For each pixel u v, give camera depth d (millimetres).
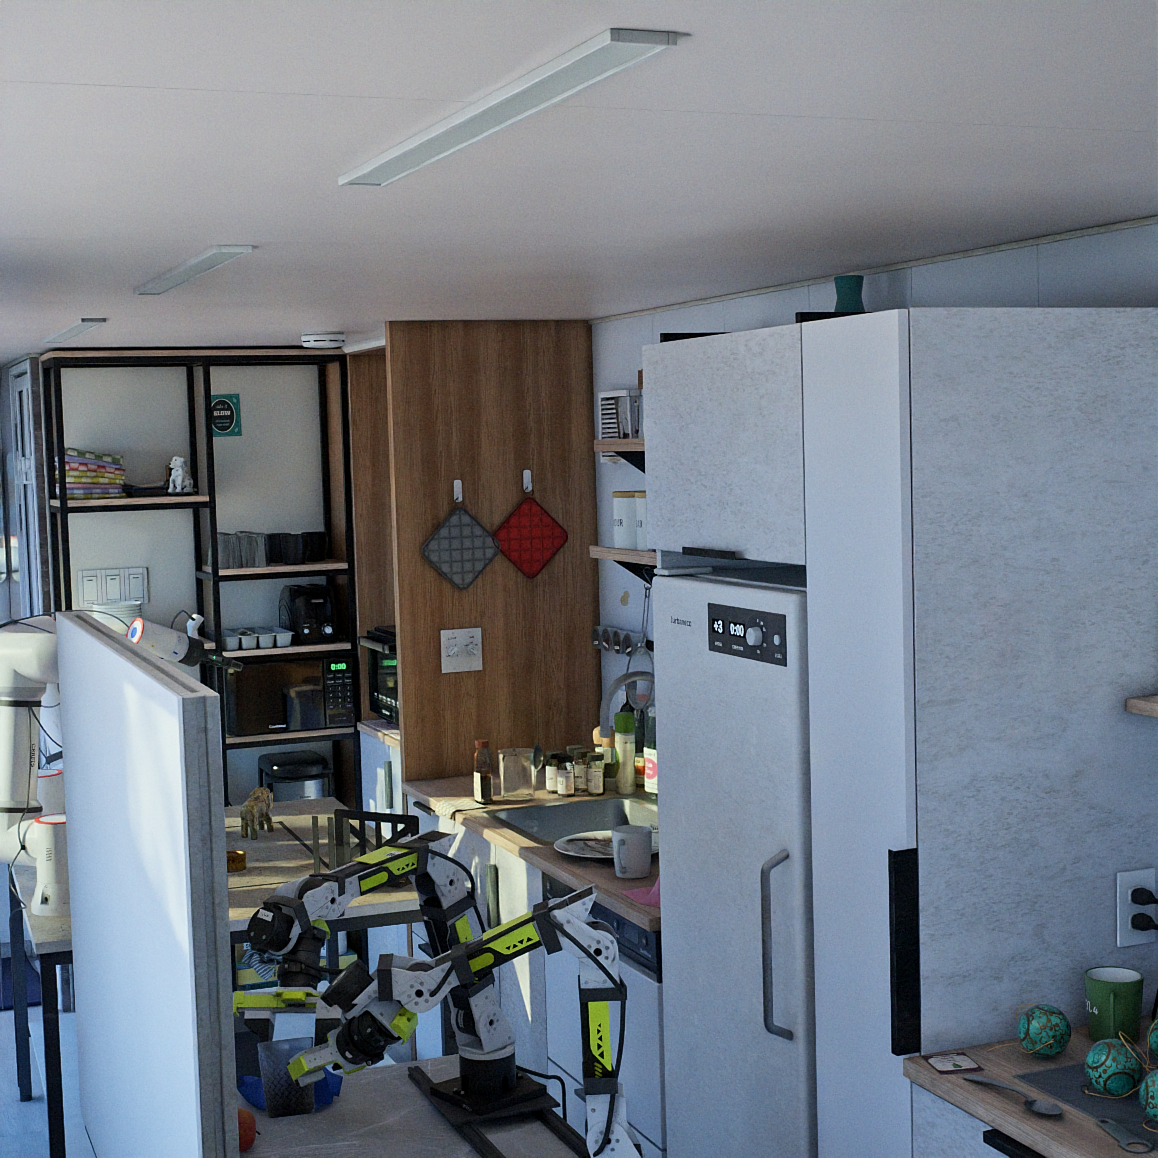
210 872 2003
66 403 5977
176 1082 2117
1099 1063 2461
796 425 2879
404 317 4778
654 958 3499
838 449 2765
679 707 3315
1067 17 1492
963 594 2660
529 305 4483
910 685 2637
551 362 5060
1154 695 2781
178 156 2066
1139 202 2754
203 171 2182
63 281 3515
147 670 2217
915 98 1837
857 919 2789
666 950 3426
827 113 1909
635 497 4597
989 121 1987
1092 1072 2468
